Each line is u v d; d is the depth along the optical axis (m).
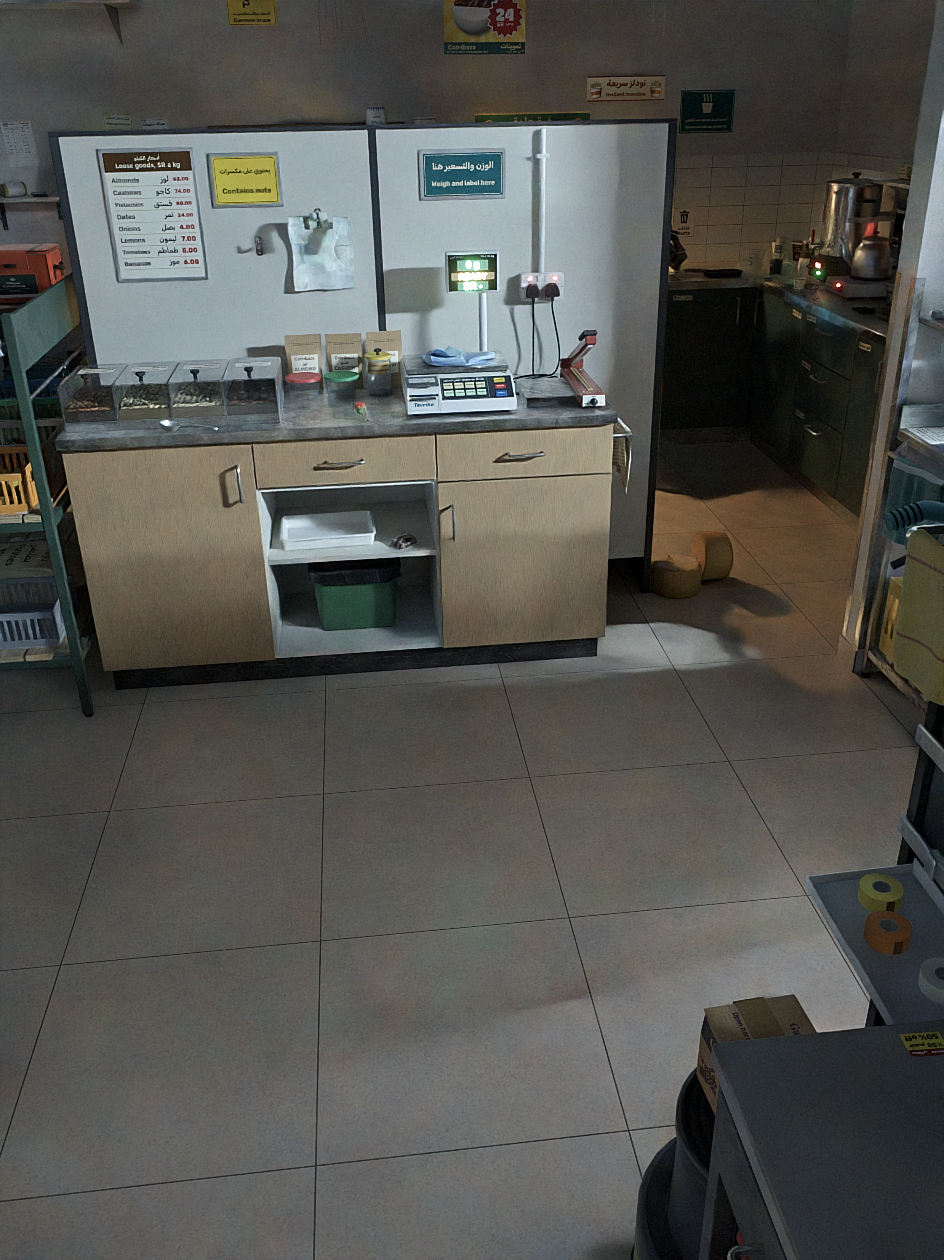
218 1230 1.906
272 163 3.428
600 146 3.523
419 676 3.696
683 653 3.813
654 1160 1.788
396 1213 1.929
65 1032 2.316
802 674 3.662
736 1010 1.605
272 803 3.050
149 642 3.523
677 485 5.417
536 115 5.701
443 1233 1.893
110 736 3.385
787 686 3.591
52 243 5.710
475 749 3.281
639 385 3.892
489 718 3.441
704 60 5.680
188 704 3.554
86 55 5.351
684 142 5.847
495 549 3.518
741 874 2.740
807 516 4.997
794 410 5.285
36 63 5.342
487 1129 2.081
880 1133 1.078
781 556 4.580
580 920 2.599
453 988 2.410
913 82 5.101
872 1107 1.106
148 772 3.201
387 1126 2.091
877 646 3.579
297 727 3.413
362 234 3.558
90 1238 1.897
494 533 3.493
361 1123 2.098
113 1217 1.931
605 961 2.476
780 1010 1.603
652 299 3.761
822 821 2.931
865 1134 1.078
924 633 1.346
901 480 3.169
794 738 3.305
